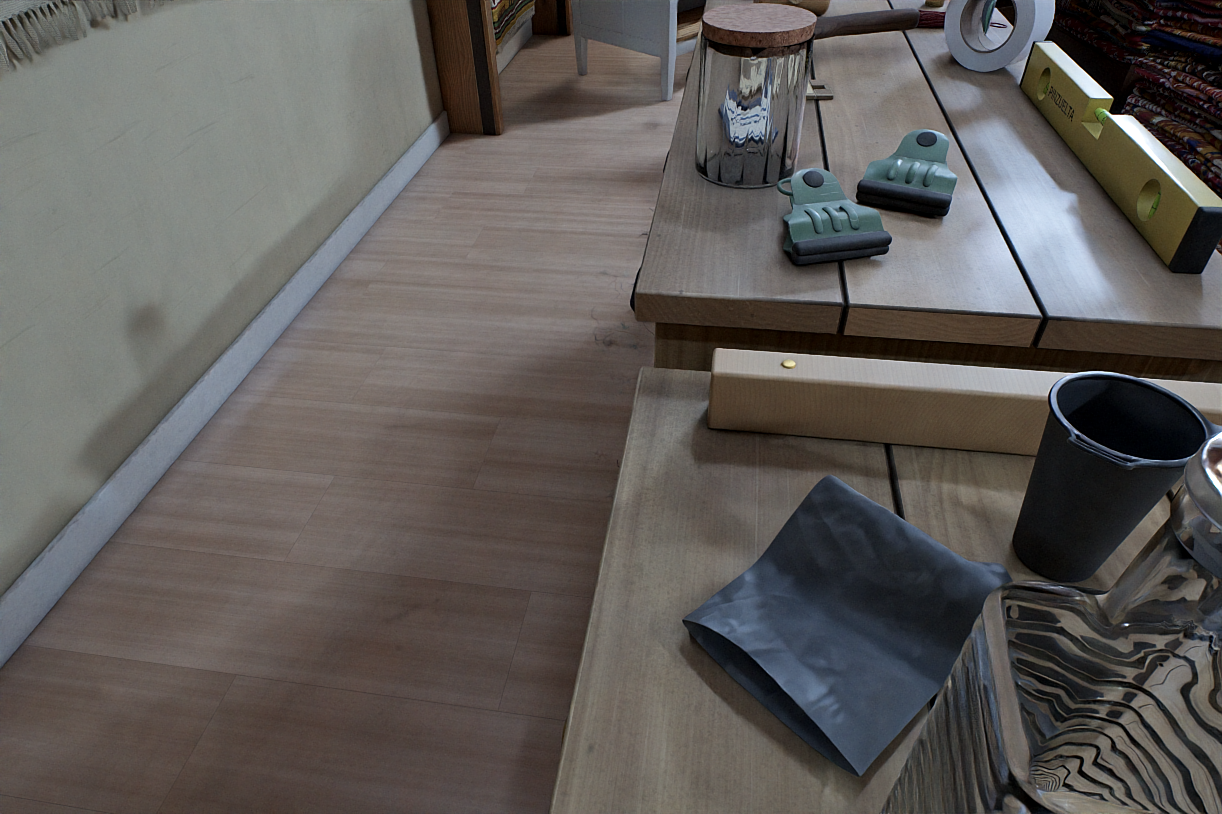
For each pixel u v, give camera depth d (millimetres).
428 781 1162
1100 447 355
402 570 1469
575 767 354
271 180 2012
